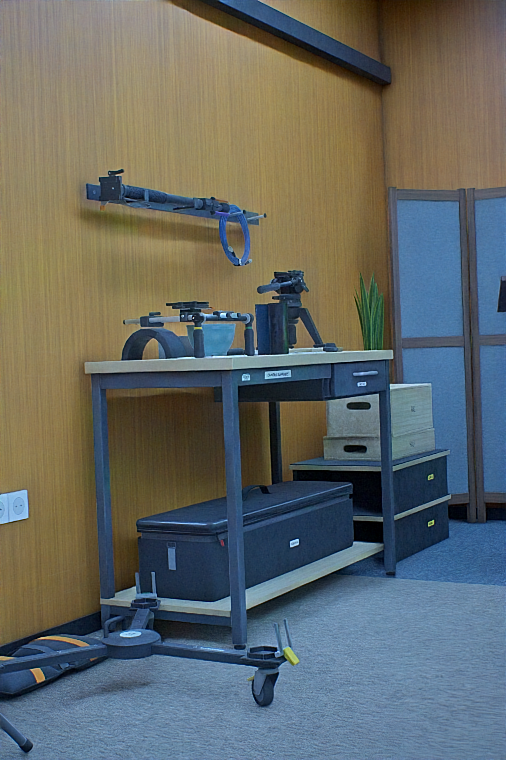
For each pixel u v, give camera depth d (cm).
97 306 364.8
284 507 382.3
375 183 563.1
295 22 477.6
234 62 444.2
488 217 538.8
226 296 435.3
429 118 561.0
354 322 537.7
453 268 541.5
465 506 560.1
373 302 481.2
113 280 372.6
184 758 243.2
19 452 330.9
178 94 408.7
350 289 534.5
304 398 391.6
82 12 360.7
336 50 512.6
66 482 349.4
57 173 348.5
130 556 377.6
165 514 362.2
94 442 353.5
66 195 352.1
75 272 355.3
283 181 478.0
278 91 475.7
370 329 479.1
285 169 479.8
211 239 426.6
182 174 410.0
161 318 356.9
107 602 353.5
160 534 352.2
